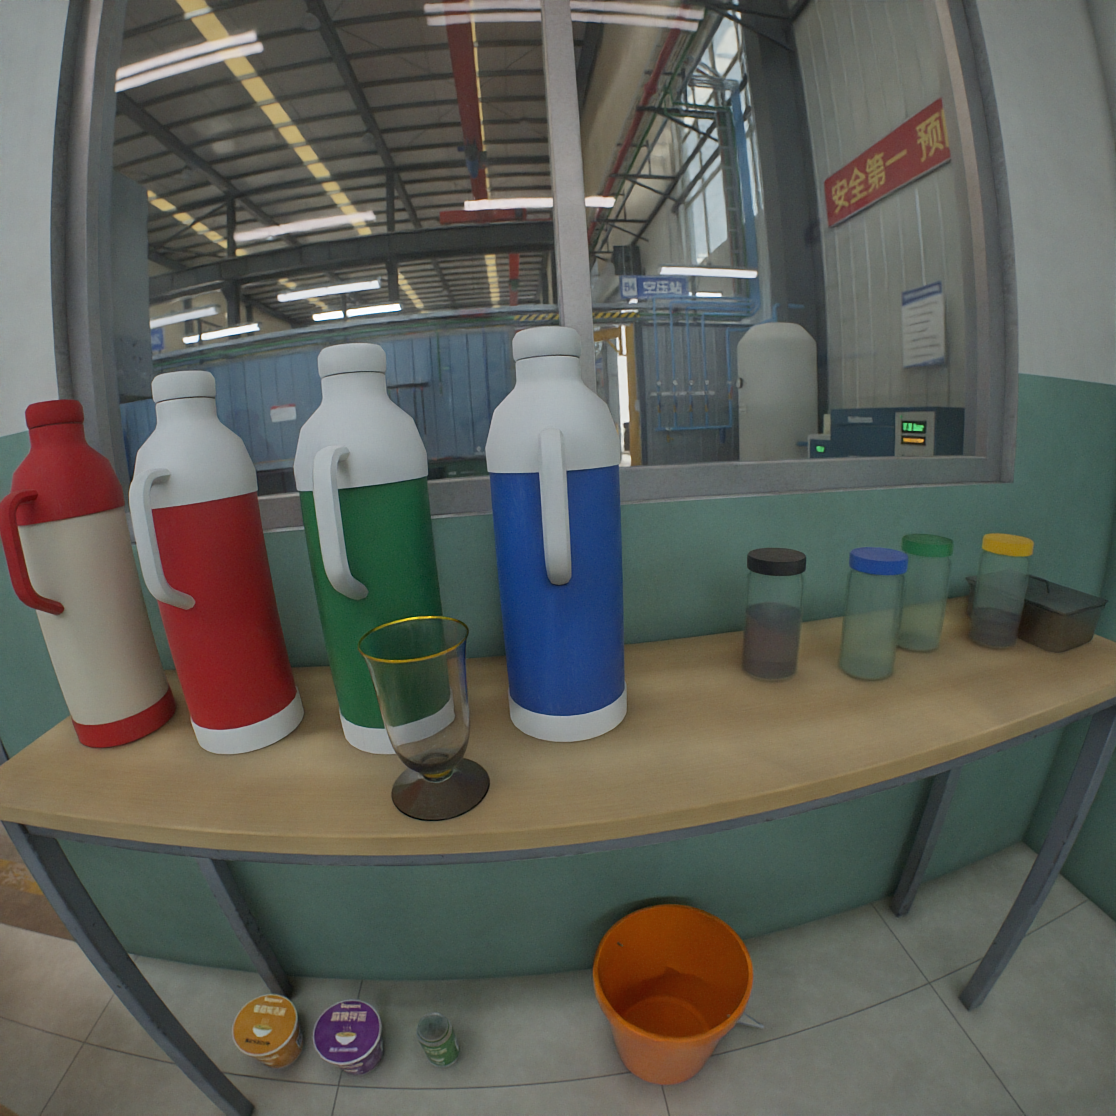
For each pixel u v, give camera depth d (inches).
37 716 26.07
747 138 24.79
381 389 17.71
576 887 32.56
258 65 21.09
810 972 31.84
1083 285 26.18
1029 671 19.37
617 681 19.79
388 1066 26.42
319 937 32.11
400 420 17.42
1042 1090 17.43
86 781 15.21
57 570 15.88
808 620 29.34
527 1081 25.81
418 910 31.97
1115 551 30.86
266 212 23.41
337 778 17.05
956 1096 19.35
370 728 18.36
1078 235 25.29
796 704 20.24
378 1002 31.67
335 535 14.78
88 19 17.57
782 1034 27.22
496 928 33.00
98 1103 18.80
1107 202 24.83
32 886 35.87
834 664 23.27
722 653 25.86
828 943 34.14
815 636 26.69
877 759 15.84
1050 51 21.80
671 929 30.91
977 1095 18.89
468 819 15.07
